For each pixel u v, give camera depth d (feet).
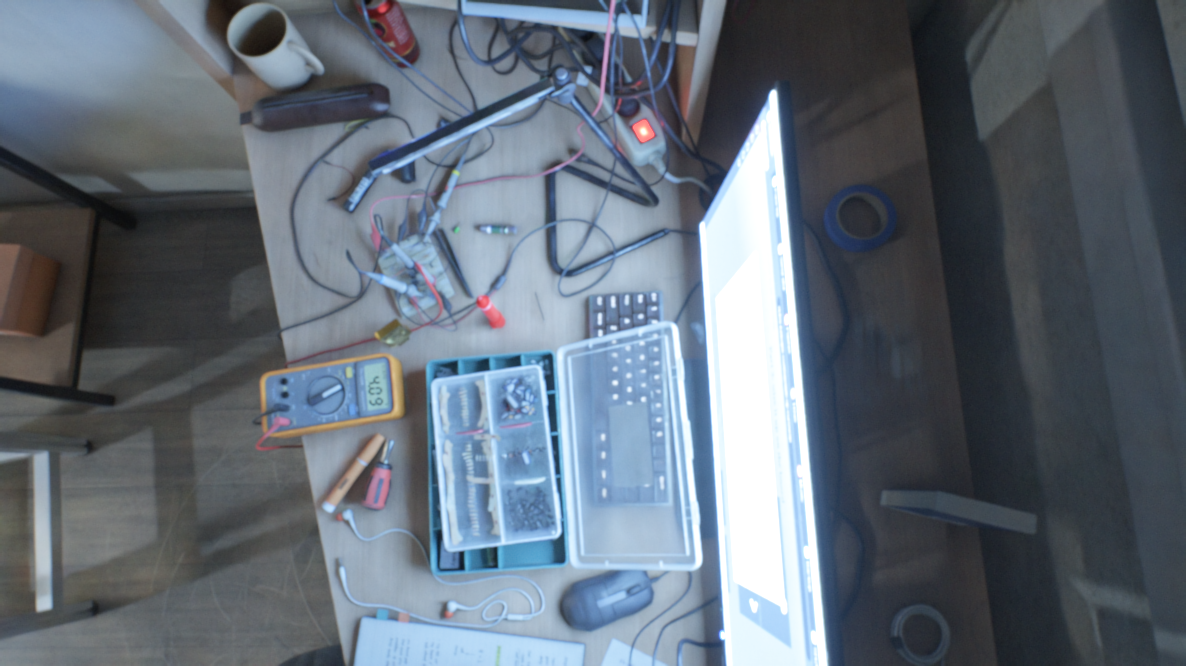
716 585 2.920
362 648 2.937
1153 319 2.045
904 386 3.038
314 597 5.391
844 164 3.274
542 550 2.991
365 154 3.463
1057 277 2.777
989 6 3.208
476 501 2.926
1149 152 2.093
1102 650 2.587
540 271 3.269
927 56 3.860
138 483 5.682
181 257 6.084
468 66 3.527
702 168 3.320
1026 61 2.935
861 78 3.360
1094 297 2.326
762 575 2.083
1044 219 2.848
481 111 2.292
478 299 2.817
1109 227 2.243
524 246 3.301
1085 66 2.331
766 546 2.039
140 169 5.487
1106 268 2.264
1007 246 3.128
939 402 3.013
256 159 3.501
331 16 3.648
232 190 5.902
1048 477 2.882
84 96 4.473
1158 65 2.149
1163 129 2.105
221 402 5.778
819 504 1.652
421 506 3.077
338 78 3.566
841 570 2.898
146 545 5.570
